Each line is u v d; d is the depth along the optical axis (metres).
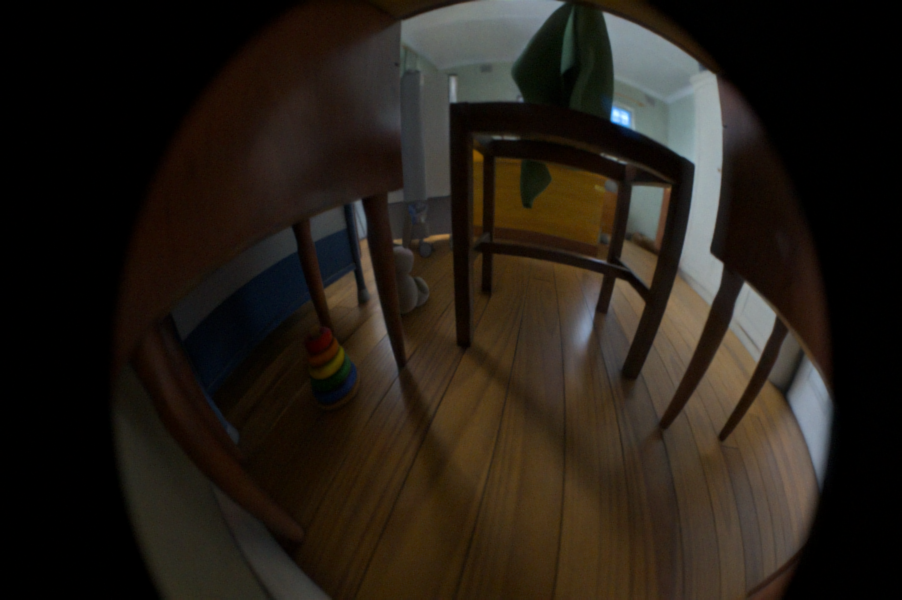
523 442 0.336
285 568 0.144
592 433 0.341
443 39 1.129
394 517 0.255
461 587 0.200
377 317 0.624
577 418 0.364
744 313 0.604
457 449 0.330
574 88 0.165
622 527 0.227
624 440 0.325
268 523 0.157
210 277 0.192
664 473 0.268
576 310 0.654
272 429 0.333
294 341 0.561
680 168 0.165
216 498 0.122
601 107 0.222
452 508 0.268
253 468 0.267
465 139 0.261
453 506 0.270
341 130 0.145
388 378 0.439
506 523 0.253
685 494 0.232
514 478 0.296
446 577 0.207
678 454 0.286
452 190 0.319
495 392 0.411
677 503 0.227
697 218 0.985
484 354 0.490
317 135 0.121
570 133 0.216
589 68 0.141
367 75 0.126
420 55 1.371
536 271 0.908
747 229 0.079
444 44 1.246
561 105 0.234
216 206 0.057
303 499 0.252
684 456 0.281
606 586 0.179
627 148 0.194
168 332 0.087
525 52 0.151
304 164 0.126
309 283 0.394
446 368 0.458
